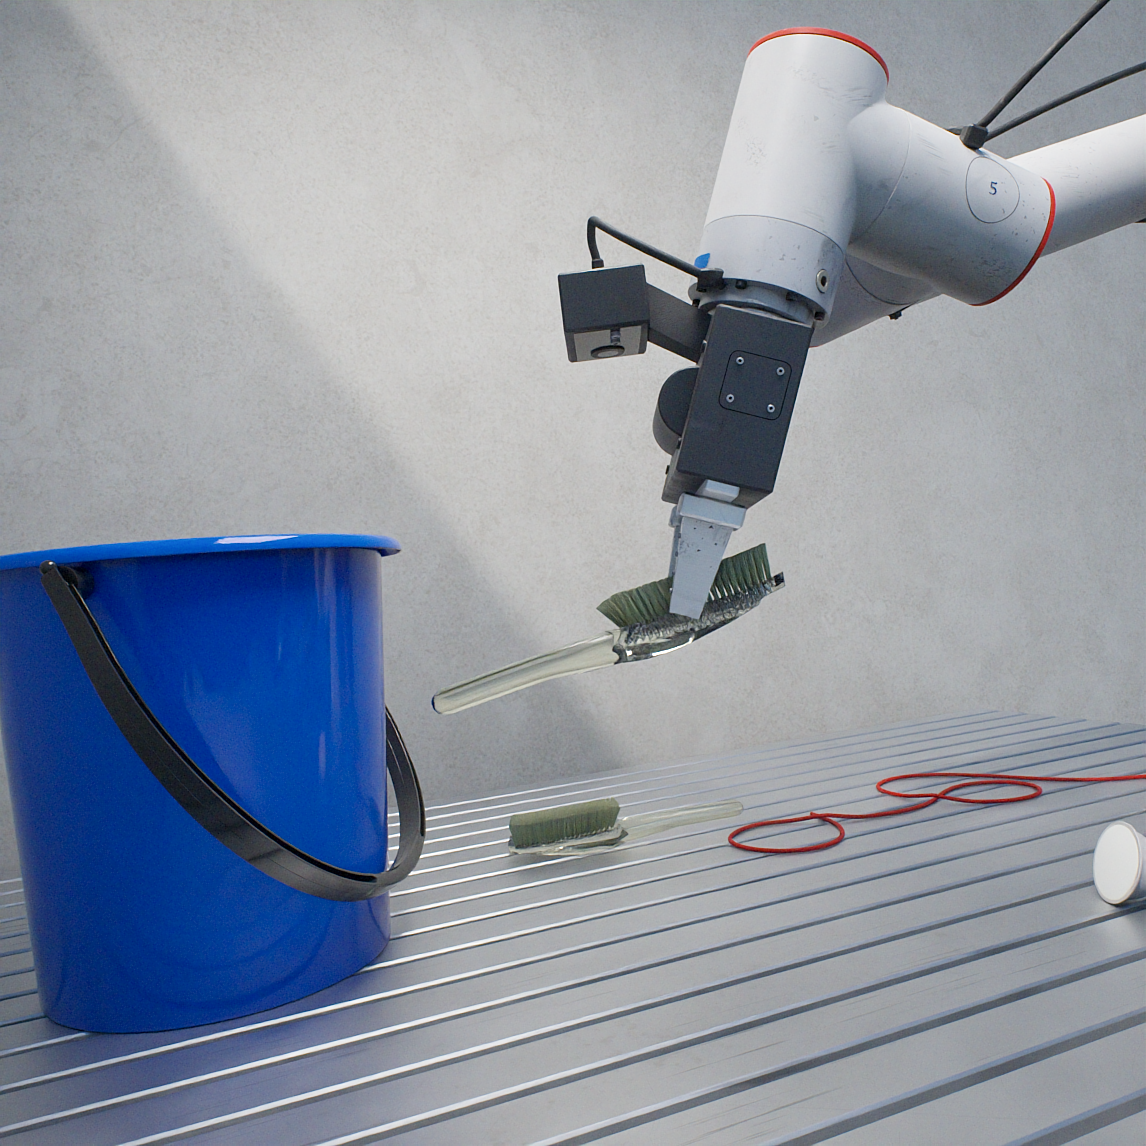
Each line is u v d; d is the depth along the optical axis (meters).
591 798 1.027
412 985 0.566
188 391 1.052
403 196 1.159
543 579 1.206
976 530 1.496
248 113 1.092
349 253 1.129
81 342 1.012
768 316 0.468
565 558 1.219
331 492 1.107
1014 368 1.545
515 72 1.225
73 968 0.540
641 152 1.292
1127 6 1.698
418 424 1.152
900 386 1.450
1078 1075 0.407
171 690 0.527
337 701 0.585
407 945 0.633
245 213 1.085
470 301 1.186
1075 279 1.611
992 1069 0.423
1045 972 0.509
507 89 1.220
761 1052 0.451
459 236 1.184
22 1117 0.450
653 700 1.258
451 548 1.160
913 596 1.439
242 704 0.541
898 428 1.444
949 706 1.456
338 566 0.589
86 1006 0.539
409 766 0.739
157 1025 0.531
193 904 0.532
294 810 0.559
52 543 0.992
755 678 1.322
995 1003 0.487
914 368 1.463
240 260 1.080
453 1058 0.475
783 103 0.502
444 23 1.191
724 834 0.837
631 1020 0.495
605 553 1.241
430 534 1.151
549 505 1.214
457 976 0.575
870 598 1.407
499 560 1.184
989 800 0.861
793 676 1.347
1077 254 1.616
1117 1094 0.391
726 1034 0.481
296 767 0.560
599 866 0.774
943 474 1.475
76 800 0.531
